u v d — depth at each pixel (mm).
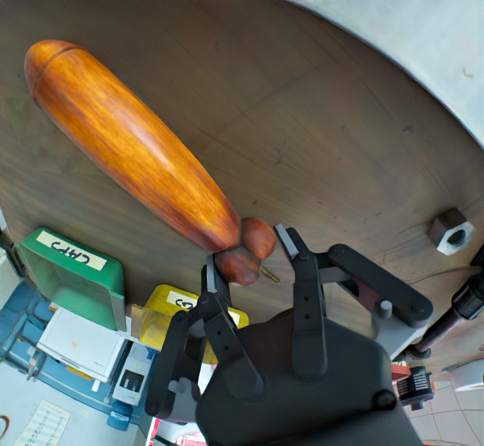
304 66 96
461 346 298
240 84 106
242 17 85
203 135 127
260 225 140
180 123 123
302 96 106
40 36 88
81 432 1706
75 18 83
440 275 176
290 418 62
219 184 147
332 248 116
